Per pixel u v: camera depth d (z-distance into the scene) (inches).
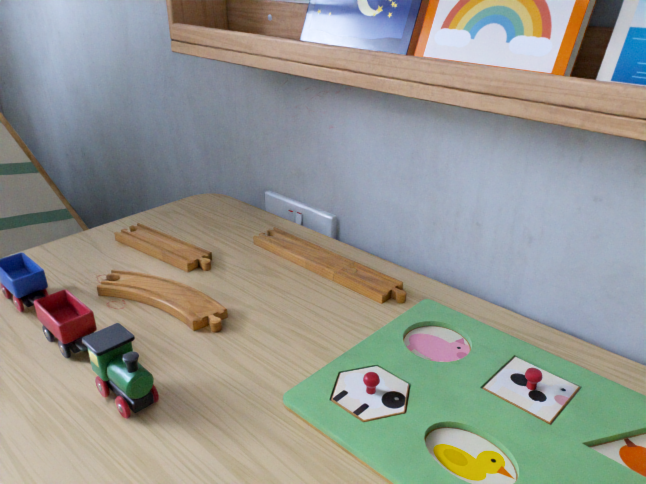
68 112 51.26
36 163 36.59
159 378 20.61
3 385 20.26
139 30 39.44
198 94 37.31
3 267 25.08
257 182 36.18
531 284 25.33
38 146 58.59
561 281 24.31
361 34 24.11
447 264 28.11
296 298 25.43
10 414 19.01
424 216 28.09
